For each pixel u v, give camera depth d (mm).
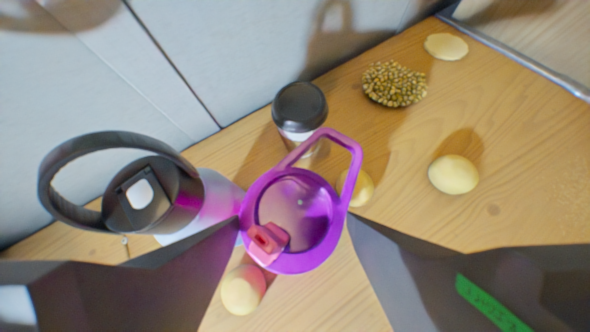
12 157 192
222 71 253
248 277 195
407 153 277
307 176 119
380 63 360
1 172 197
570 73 311
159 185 107
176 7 176
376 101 322
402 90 300
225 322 206
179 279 59
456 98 314
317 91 199
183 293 60
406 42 381
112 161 263
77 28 149
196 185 126
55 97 176
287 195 119
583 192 238
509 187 247
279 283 219
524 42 337
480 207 239
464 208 240
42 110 178
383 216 242
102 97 198
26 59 148
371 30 360
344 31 322
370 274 79
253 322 205
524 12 319
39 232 262
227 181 165
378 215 243
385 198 252
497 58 347
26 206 241
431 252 55
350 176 112
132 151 269
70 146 76
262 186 115
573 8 277
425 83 307
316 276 219
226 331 203
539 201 238
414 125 297
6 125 171
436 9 431
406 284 58
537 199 239
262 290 196
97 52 166
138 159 117
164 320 53
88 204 276
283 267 96
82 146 76
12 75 150
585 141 267
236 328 203
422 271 51
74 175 246
